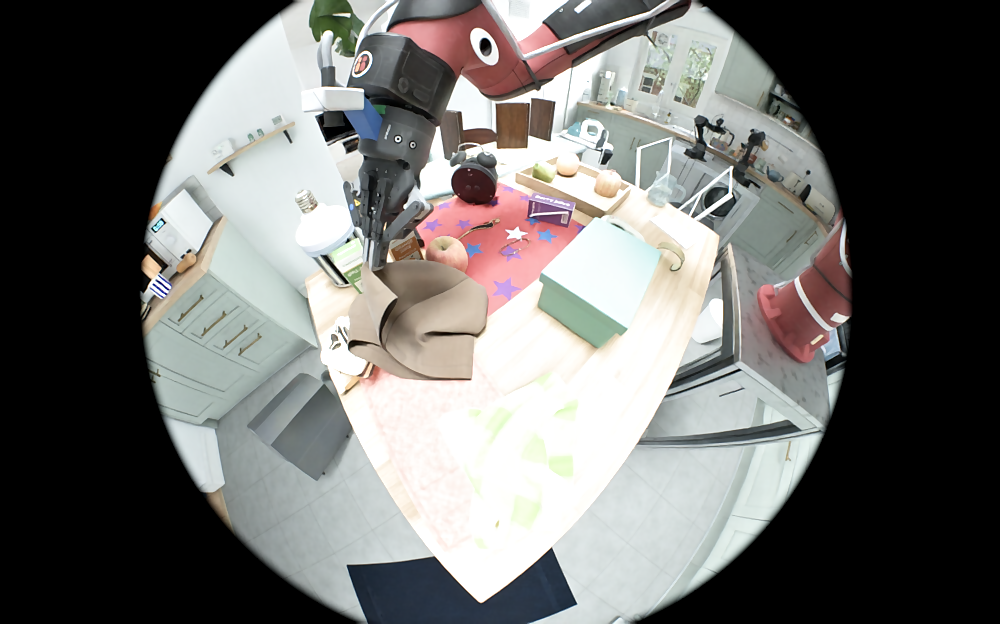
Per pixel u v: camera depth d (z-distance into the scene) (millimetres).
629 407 255
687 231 483
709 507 617
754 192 1085
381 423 245
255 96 540
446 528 175
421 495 196
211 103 387
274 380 1075
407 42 104
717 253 1766
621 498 749
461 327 304
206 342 617
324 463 706
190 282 457
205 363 642
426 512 185
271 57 466
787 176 1053
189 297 490
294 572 418
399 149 164
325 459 716
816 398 169
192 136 398
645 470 812
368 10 1297
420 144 175
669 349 300
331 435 779
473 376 286
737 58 775
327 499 720
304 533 579
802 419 175
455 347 303
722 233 1760
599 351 306
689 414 946
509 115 769
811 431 159
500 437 233
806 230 965
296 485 729
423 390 274
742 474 631
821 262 174
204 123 415
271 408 603
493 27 140
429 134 178
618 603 415
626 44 1555
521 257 423
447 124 677
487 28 138
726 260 420
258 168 776
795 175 934
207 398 691
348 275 309
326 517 662
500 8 931
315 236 281
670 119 1826
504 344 318
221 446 733
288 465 785
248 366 873
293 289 1334
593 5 126
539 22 1148
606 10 126
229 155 581
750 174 1254
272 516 584
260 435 494
